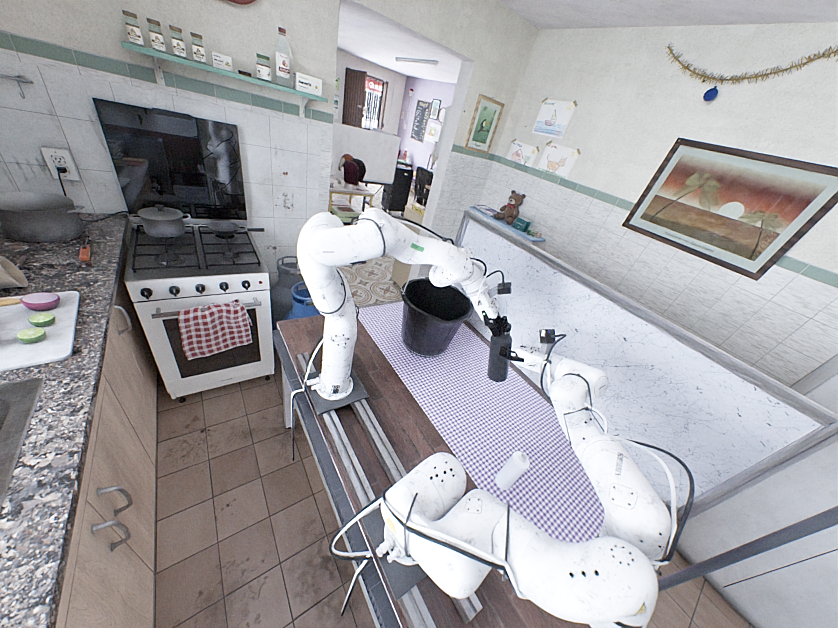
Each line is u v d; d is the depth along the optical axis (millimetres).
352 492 800
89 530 680
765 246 1393
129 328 1145
